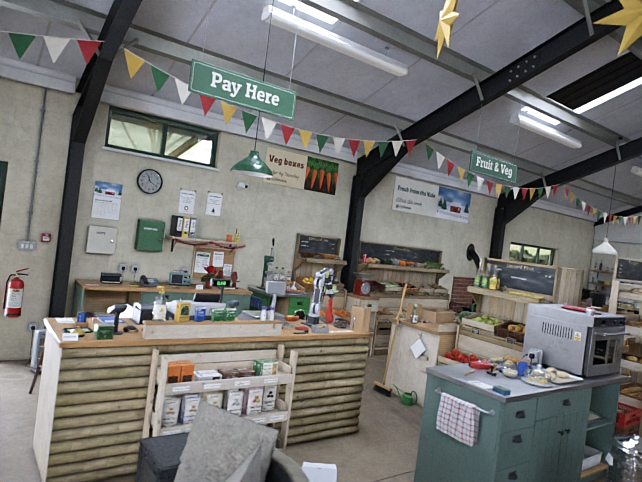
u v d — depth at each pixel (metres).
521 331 4.920
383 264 7.970
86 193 5.552
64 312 5.324
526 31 5.398
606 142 8.124
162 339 3.293
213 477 2.118
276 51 5.306
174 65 5.362
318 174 7.419
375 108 6.614
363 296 7.358
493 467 3.114
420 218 8.824
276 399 3.751
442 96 6.505
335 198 7.652
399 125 6.961
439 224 9.140
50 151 5.310
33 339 5.355
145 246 5.867
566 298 4.992
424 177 8.692
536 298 4.780
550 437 3.482
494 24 5.235
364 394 5.578
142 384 3.258
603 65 6.180
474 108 6.132
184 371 3.175
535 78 6.311
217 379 3.321
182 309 3.362
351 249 7.773
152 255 6.046
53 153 5.328
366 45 5.358
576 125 7.427
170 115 5.966
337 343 4.225
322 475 3.304
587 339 3.861
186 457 2.225
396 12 4.917
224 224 6.580
